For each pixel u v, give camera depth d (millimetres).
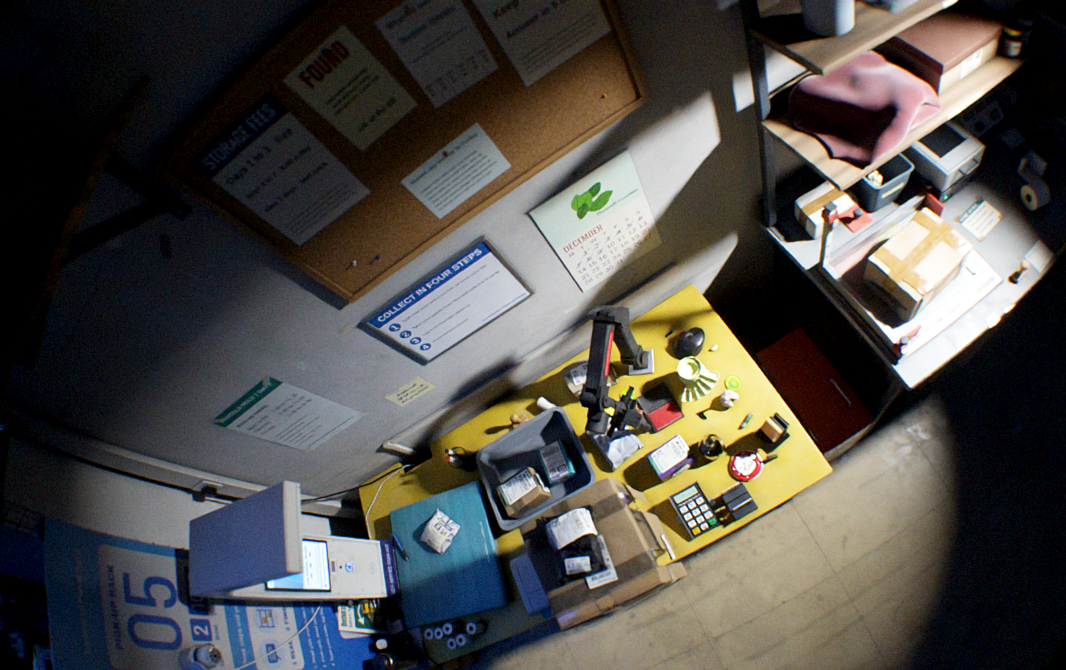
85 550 878
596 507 1157
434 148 985
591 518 1138
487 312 1473
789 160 1449
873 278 1260
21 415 990
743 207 1552
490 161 1060
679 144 1237
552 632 2095
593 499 1169
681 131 1205
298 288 1140
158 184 806
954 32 891
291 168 893
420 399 1718
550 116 1026
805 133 1105
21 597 860
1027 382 1592
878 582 1610
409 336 1423
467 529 1662
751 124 1269
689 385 1542
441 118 938
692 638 1838
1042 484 1392
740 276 1898
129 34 586
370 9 729
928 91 918
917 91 901
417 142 959
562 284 1514
